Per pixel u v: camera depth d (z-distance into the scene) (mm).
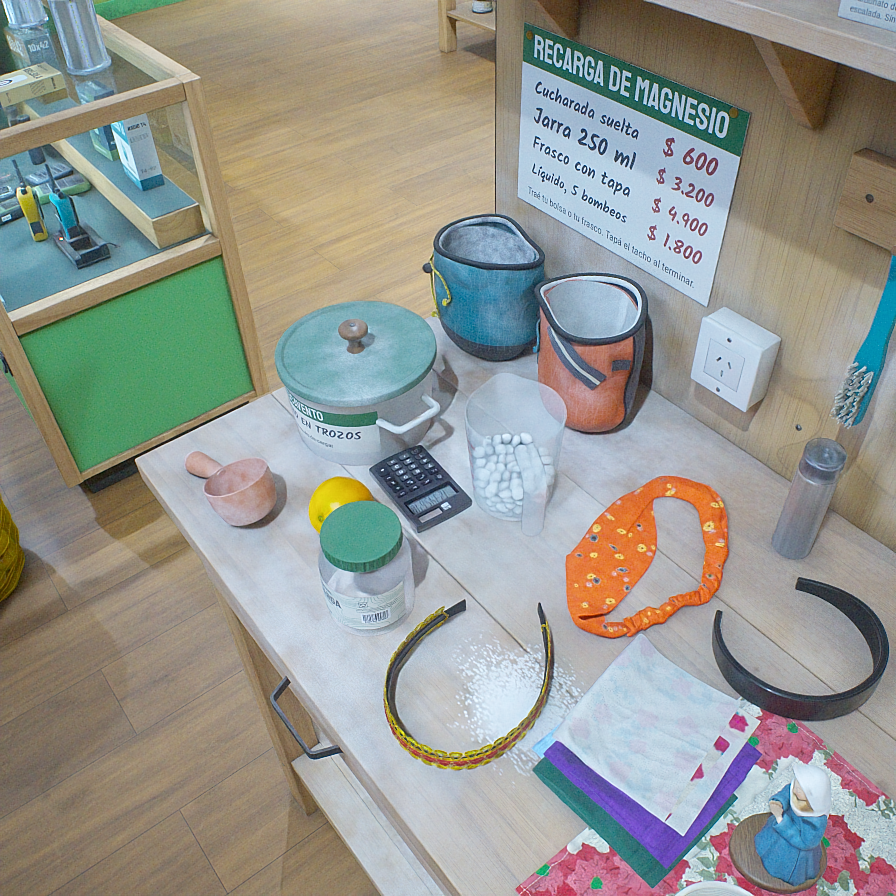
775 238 790
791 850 592
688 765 670
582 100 902
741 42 724
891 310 647
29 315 1754
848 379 708
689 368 962
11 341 1758
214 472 895
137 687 1751
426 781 690
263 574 846
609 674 726
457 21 4635
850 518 870
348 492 835
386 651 779
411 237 2994
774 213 778
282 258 2923
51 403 1908
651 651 758
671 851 632
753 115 748
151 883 1469
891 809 654
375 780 692
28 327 1766
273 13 4853
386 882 1260
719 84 761
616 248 965
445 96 3884
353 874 1474
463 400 1024
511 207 1088
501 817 666
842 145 693
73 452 2014
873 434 800
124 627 1859
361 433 911
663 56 795
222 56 4372
